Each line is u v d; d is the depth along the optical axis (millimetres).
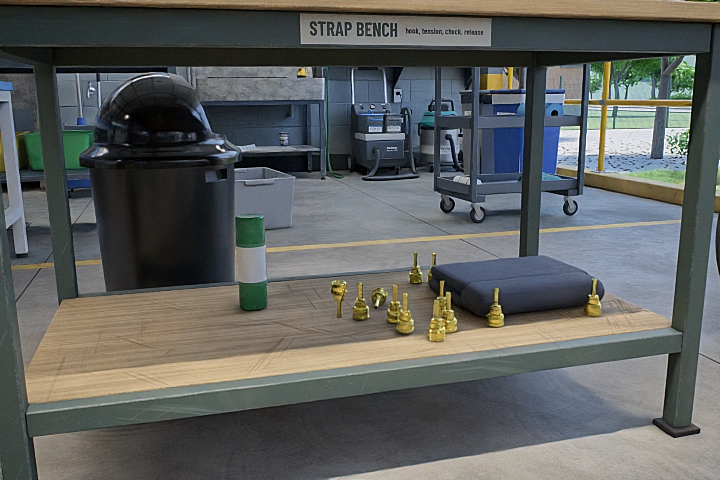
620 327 1294
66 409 976
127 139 1611
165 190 1625
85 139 3190
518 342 1221
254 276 1398
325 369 1115
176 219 1651
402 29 997
